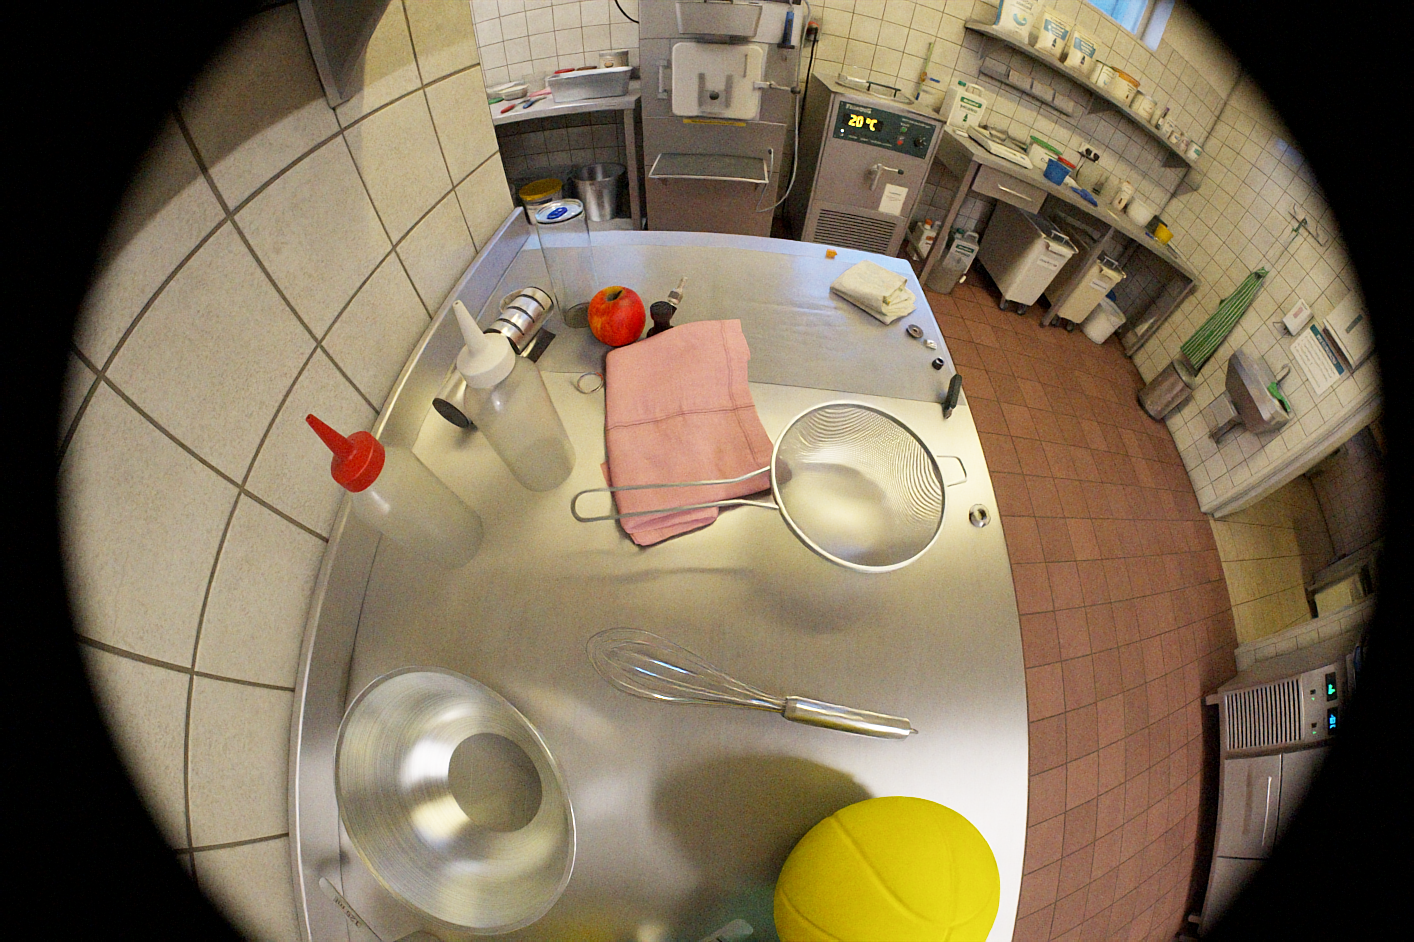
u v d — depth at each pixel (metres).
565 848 0.202
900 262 0.624
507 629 0.320
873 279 0.556
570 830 0.182
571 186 1.932
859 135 1.255
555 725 0.286
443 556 0.344
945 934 0.109
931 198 2.017
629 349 0.446
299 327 0.222
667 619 0.337
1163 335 1.750
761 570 0.362
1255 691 0.645
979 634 0.339
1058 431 1.635
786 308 0.529
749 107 1.112
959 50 1.156
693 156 1.311
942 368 0.500
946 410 0.459
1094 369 1.932
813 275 0.574
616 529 0.371
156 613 0.090
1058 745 0.972
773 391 0.458
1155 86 0.795
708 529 0.377
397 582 0.326
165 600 0.100
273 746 0.167
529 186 1.693
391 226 0.304
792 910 0.156
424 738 0.248
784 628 0.338
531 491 0.383
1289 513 1.609
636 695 0.288
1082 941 0.517
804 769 0.282
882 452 0.396
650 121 1.199
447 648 0.304
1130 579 1.278
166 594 0.102
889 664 0.326
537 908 0.153
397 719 0.230
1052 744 0.976
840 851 0.173
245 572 0.180
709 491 0.369
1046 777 0.920
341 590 0.280
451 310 0.435
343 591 0.283
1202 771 0.783
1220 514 1.424
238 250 0.137
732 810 0.263
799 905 0.154
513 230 0.546
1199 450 1.521
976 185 1.371
